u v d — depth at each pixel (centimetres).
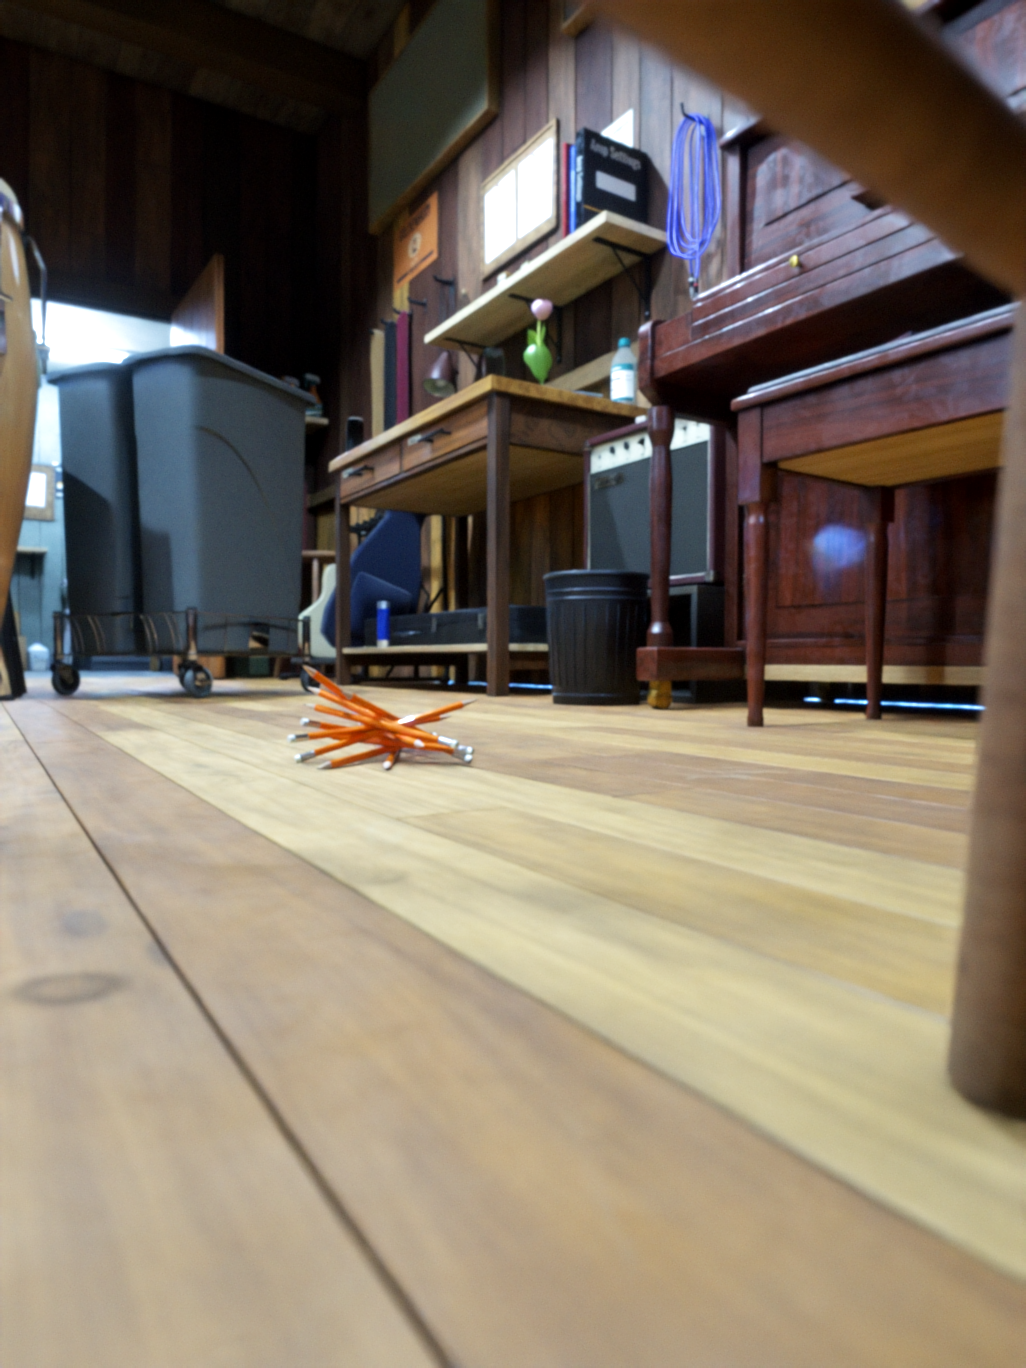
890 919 32.4
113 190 457.6
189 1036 22.1
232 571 225.6
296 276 513.7
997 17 135.1
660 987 25.7
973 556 140.8
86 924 31.5
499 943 29.7
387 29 426.6
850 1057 21.0
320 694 85.3
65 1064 20.5
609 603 183.4
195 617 213.1
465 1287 13.2
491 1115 18.4
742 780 70.4
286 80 433.0
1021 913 17.1
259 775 72.7
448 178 376.5
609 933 30.8
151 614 221.3
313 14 415.9
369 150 435.0
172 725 127.7
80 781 68.6
